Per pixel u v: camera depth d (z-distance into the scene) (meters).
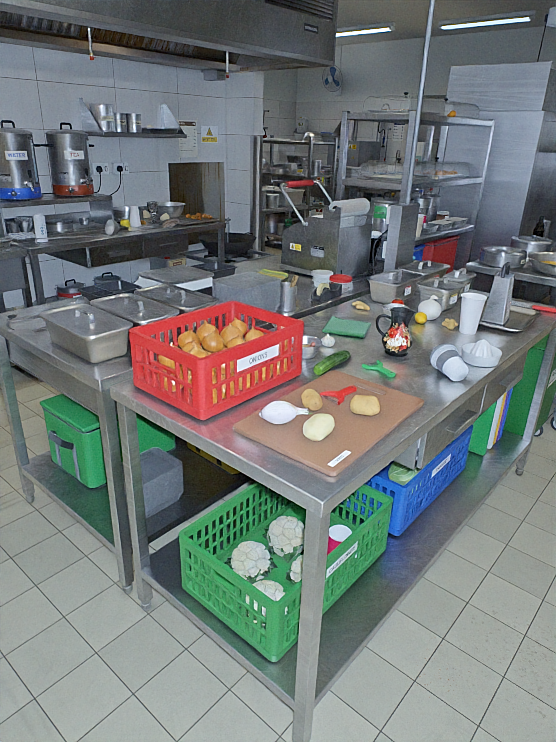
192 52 4.145
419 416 1.366
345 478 1.109
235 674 1.614
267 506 1.898
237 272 2.722
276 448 1.193
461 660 1.679
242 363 1.346
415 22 7.329
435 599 1.898
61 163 3.542
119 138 4.096
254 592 1.382
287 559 1.756
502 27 7.478
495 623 1.811
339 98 9.665
